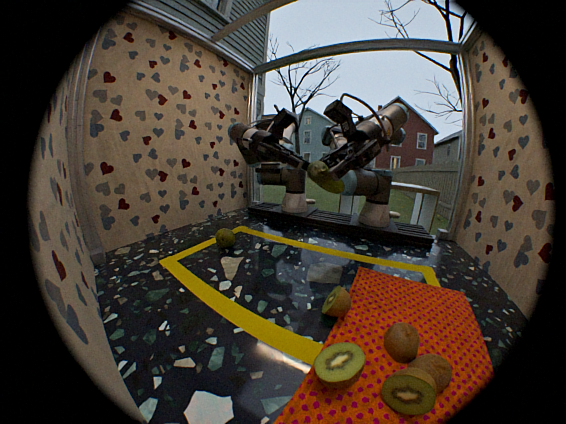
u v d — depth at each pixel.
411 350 0.126
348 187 0.454
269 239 0.504
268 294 0.271
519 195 0.174
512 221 0.193
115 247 0.335
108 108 0.250
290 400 0.102
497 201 0.254
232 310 0.226
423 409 0.056
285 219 0.666
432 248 0.425
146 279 0.255
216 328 0.188
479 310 0.162
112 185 0.315
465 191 0.409
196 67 0.454
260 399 0.102
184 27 0.312
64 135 0.141
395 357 0.133
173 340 0.151
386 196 0.497
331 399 0.101
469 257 0.340
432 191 1.116
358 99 0.248
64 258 0.091
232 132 0.424
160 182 0.461
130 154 0.349
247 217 0.718
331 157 0.321
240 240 0.486
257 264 0.366
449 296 0.216
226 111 0.658
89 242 0.244
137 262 0.302
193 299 0.235
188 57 0.408
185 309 0.210
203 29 1.148
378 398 0.093
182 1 0.751
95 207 0.275
